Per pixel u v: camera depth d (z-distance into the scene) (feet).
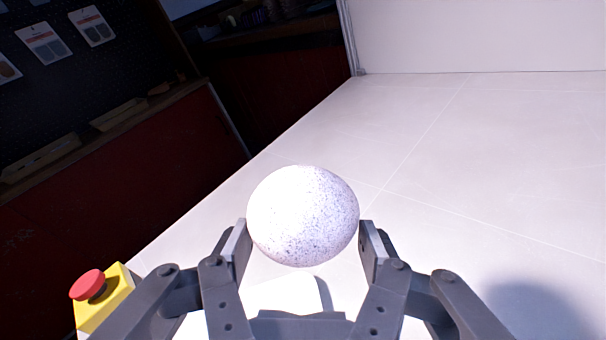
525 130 1.290
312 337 0.262
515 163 1.161
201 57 4.991
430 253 0.979
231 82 4.931
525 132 1.280
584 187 0.979
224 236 0.460
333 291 0.989
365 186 1.355
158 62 4.845
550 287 0.783
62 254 3.717
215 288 0.300
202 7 5.241
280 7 3.405
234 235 0.438
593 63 1.443
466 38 1.765
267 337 0.262
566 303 0.743
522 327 0.735
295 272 1.044
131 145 4.055
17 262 3.399
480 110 1.520
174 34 4.220
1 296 3.368
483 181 1.144
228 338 0.241
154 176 4.406
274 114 4.656
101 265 4.159
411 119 1.677
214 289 0.298
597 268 0.781
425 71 2.095
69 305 3.927
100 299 1.113
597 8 1.311
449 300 0.301
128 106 4.501
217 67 4.914
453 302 0.298
